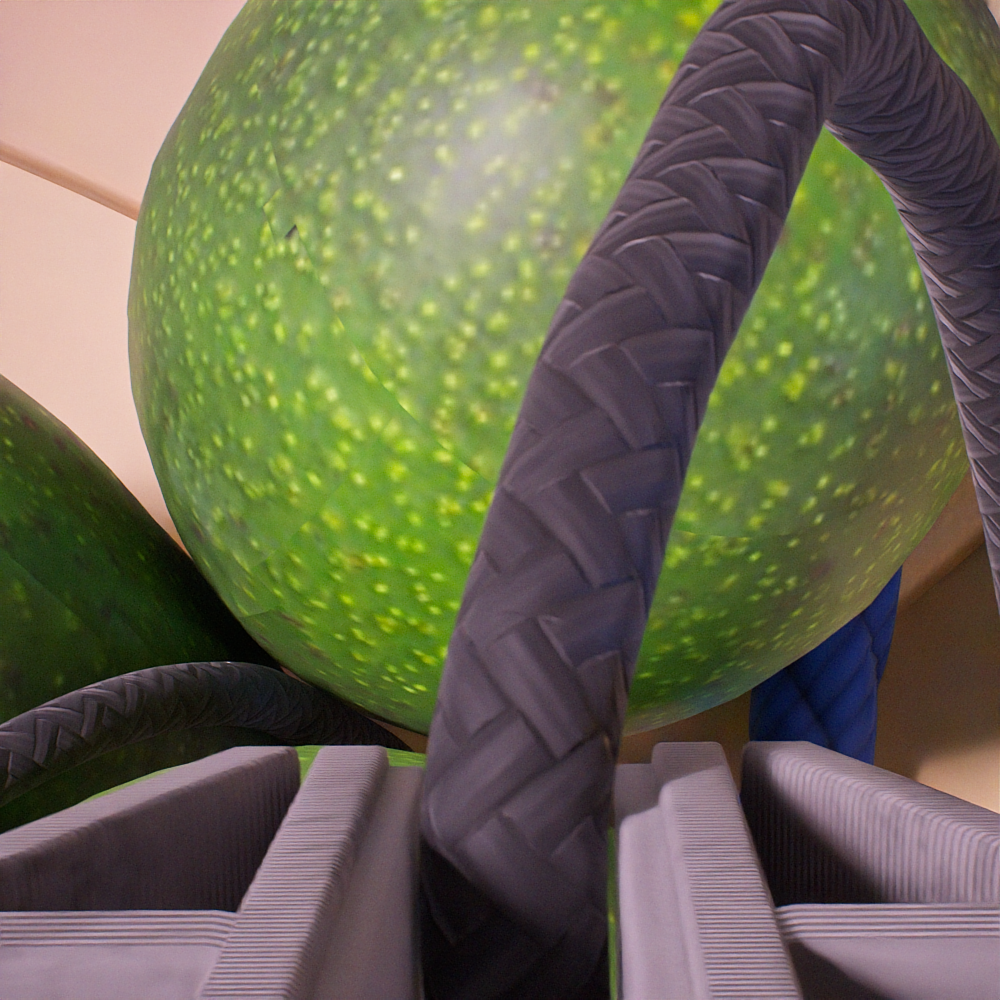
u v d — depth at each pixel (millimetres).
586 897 68
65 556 195
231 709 201
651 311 74
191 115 194
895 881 67
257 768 74
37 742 183
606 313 73
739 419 175
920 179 106
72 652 193
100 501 204
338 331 178
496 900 67
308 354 180
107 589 199
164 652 203
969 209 111
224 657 214
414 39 176
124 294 277
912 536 196
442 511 180
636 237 76
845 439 179
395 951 62
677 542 180
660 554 71
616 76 171
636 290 74
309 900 57
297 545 189
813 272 173
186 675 197
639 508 71
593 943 68
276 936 54
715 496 178
